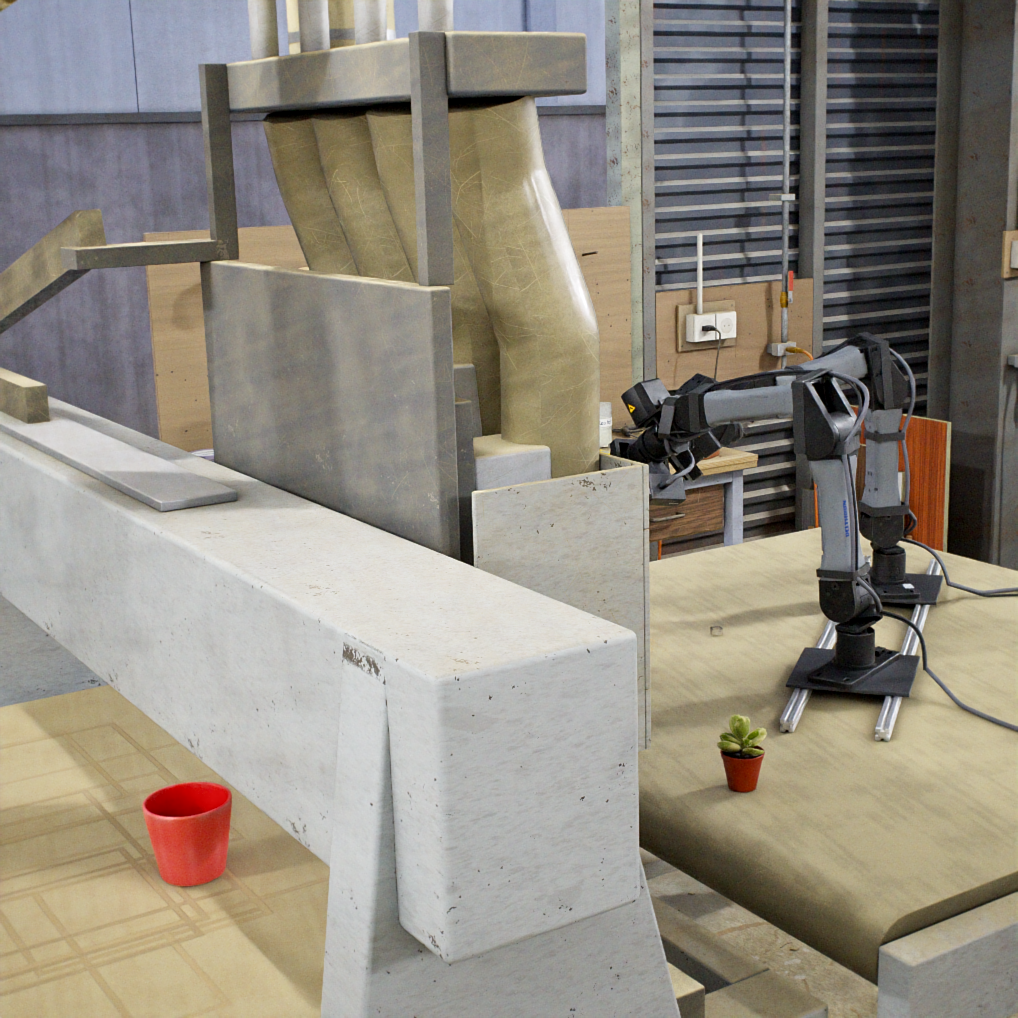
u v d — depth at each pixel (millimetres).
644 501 1671
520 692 1216
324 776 1377
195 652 1614
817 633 2773
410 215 1735
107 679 1896
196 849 1865
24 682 2608
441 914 1222
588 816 1275
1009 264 5151
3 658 2582
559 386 1661
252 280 1879
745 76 5184
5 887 1896
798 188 5404
